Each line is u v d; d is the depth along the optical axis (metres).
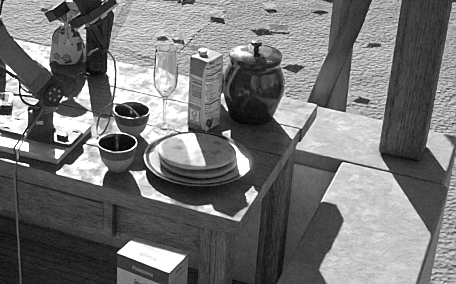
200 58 2.245
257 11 5.260
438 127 4.149
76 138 2.209
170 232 2.131
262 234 2.629
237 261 2.847
